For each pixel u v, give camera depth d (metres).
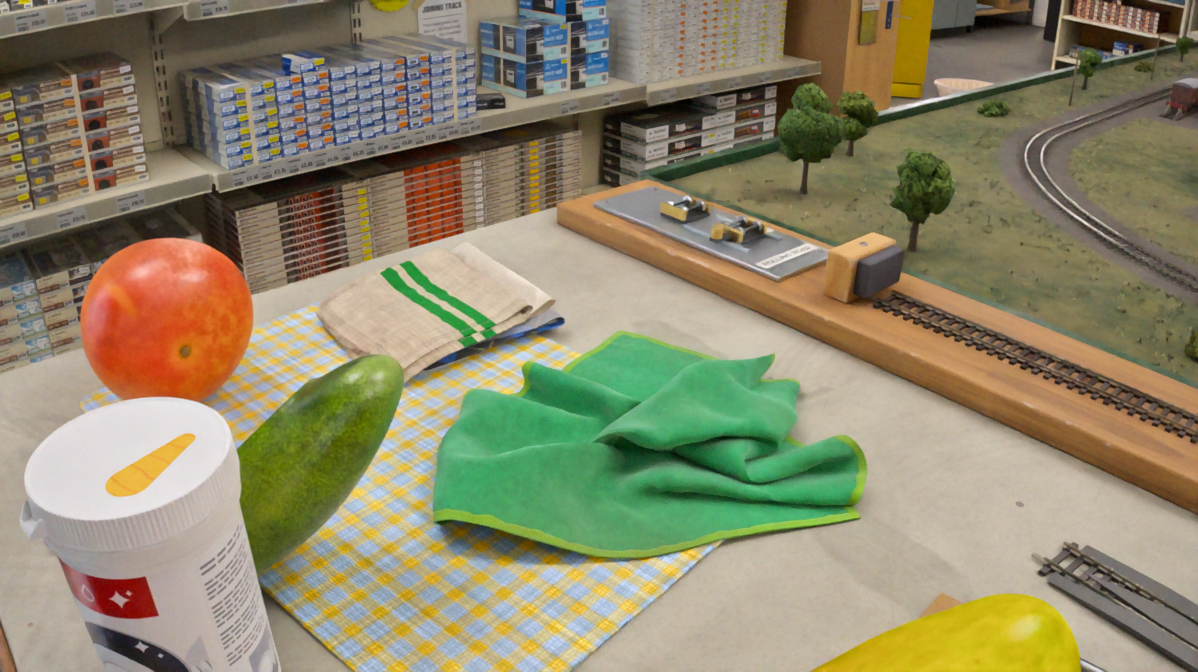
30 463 0.262
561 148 2.435
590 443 0.434
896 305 0.577
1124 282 0.664
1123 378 0.503
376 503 0.426
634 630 0.359
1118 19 5.566
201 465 0.267
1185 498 0.417
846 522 0.420
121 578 0.253
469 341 0.543
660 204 0.739
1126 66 1.569
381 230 2.152
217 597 0.275
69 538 0.243
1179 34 5.525
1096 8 5.658
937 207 0.682
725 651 0.349
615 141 2.795
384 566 0.387
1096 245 0.740
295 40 2.090
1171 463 0.425
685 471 0.433
